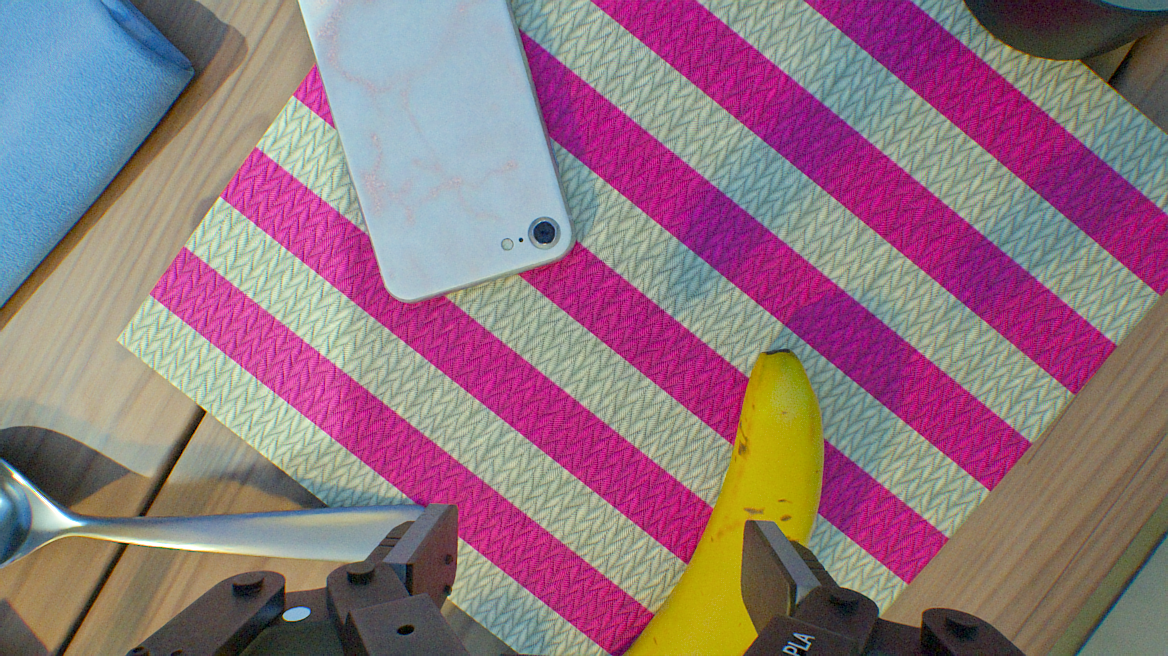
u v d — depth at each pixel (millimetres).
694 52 194
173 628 92
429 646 82
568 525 206
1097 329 196
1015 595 207
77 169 194
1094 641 208
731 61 193
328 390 205
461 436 205
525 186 191
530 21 194
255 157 200
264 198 201
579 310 201
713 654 180
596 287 200
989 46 191
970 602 208
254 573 107
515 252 192
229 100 202
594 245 199
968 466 201
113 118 191
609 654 209
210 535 197
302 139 199
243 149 203
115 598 216
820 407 201
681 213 197
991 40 191
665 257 199
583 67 195
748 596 147
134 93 189
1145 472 203
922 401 200
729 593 179
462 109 189
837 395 200
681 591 189
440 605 142
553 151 192
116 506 214
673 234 198
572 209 198
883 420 201
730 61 193
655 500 205
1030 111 192
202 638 90
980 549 206
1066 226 194
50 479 214
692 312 200
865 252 197
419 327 202
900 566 204
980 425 200
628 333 201
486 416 204
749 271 198
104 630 217
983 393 199
